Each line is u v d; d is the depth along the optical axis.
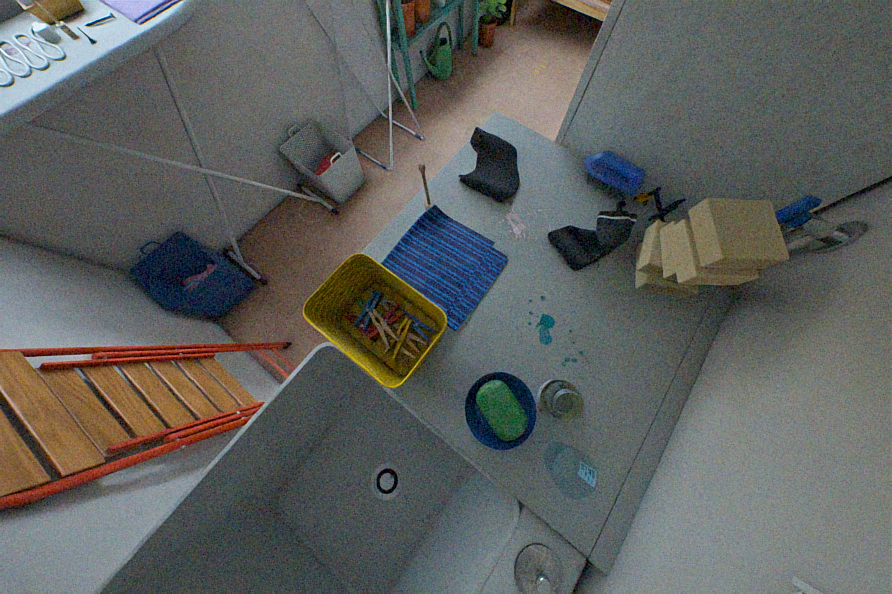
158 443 0.601
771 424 0.262
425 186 0.399
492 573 0.327
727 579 0.219
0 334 0.573
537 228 0.456
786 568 0.195
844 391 0.229
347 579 0.569
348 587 0.563
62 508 0.412
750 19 0.279
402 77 1.720
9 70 0.580
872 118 0.281
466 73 1.862
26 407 0.461
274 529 0.568
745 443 0.271
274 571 0.501
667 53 0.336
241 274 1.300
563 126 0.496
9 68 0.587
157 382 0.681
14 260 0.780
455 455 0.641
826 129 0.306
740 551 0.223
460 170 0.495
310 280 1.380
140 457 0.506
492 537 0.362
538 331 0.400
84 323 0.754
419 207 0.470
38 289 0.747
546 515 0.329
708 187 0.426
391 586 0.565
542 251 0.442
